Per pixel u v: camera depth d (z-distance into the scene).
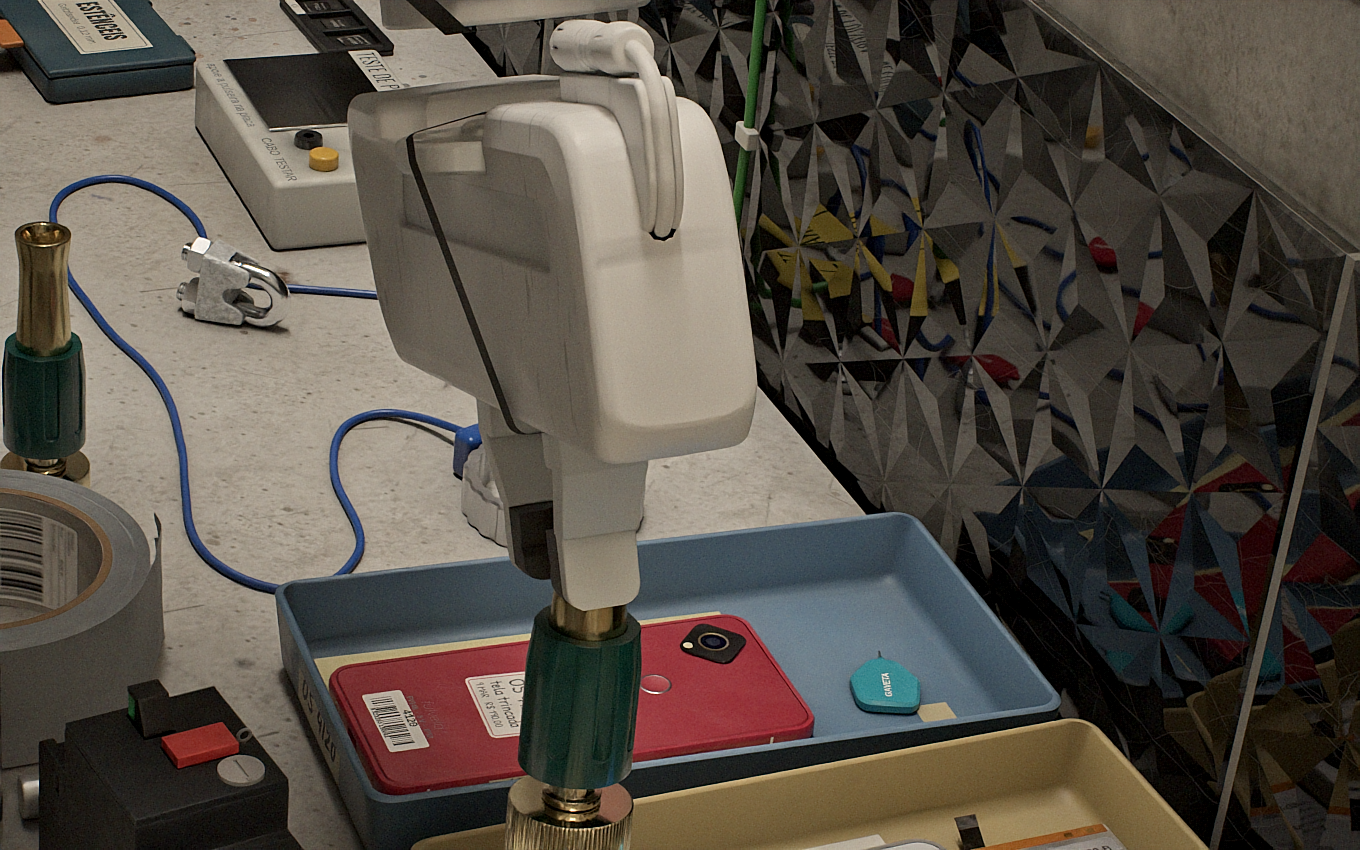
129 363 1.180
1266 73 0.874
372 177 0.791
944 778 0.960
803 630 1.052
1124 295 0.948
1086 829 0.960
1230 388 0.898
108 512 1.001
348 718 0.969
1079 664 1.001
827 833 0.949
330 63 1.363
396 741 0.959
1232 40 0.888
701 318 0.633
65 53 1.388
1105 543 0.976
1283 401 0.873
